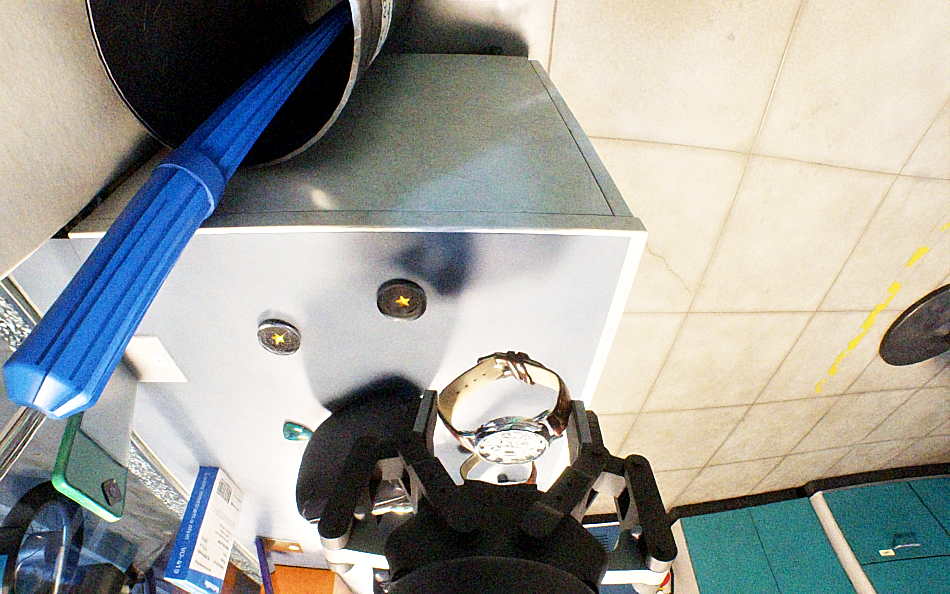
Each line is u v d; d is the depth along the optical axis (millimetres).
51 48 250
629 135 824
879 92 743
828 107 769
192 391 396
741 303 1126
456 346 360
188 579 396
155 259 224
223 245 289
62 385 168
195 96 366
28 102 237
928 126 789
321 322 339
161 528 2179
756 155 847
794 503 1941
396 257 302
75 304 184
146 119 305
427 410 229
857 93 747
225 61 427
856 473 2048
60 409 170
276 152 345
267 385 389
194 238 284
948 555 1730
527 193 326
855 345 1283
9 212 229
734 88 755
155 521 2106
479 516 159
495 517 169
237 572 2710
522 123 433
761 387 1393
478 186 331
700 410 1453
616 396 1364
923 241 1000
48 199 257
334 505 168
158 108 320
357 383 388
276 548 696
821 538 1795
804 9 651
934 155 834
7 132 225
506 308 336
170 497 639
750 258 1026
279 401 405
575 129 438
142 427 442
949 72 716
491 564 122
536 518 159
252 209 299
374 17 329
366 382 387
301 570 759
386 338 352
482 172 348
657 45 709
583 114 797
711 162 859
